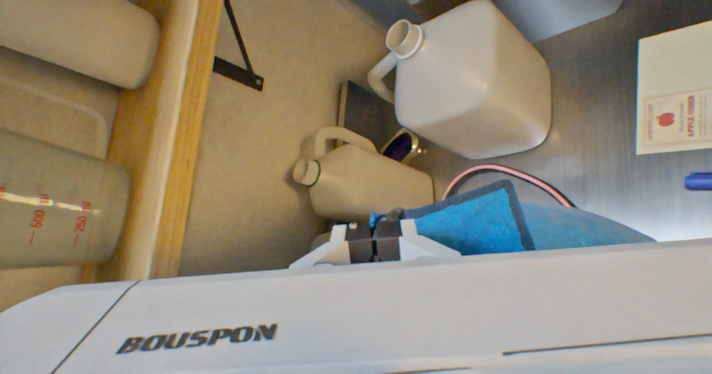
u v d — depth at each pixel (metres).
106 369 0.078
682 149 0.442
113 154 0.464
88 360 0.081
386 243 0.139
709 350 0.068
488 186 0.164
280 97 0.692
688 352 0.068
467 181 0.638
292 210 0.688
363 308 0.087
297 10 0.735
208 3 0.344
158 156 0.327
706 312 0.074
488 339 0.074
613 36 0.520
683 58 0.458
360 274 0.100
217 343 0.081
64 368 0.080
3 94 0.436
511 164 0.589
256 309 0.091
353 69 0.825
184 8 0.359
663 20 0.482
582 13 0.687
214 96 0.607
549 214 0.239
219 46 0.620
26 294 0.435
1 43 0.341
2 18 0.326
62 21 0.349
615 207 0.480
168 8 0.405
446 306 0.084
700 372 0.065
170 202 0.307
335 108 0.780
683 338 0.069
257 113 0.657
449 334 0.076
